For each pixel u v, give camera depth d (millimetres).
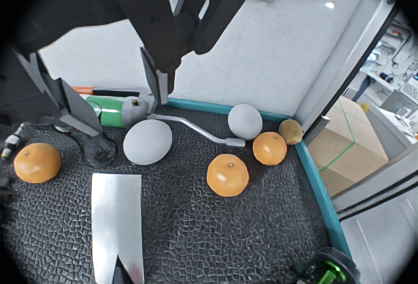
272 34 232
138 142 184
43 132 228
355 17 183
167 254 153
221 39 243
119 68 280
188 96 333
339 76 231
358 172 700
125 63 273
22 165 138
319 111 292
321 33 221
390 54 2312
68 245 135
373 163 627
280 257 165
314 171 249
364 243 823
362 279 759
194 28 60
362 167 671
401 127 870
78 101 70
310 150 777
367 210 871
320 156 768
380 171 806
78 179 189
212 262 154
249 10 207
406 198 637
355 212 955
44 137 222
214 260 156
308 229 193
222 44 249
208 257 157
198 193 209
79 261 128
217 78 299
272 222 195
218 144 278
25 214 140
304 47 243
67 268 120
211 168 193
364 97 3004
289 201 220
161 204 190
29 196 155
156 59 58
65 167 196
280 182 242
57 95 52
